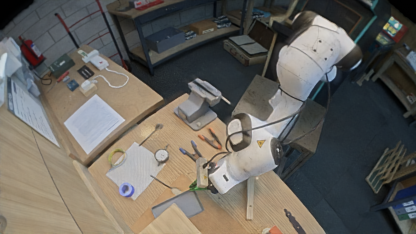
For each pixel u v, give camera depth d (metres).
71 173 0.551
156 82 1.749
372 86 1.854
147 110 0.760
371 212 1.653
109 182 0.719
